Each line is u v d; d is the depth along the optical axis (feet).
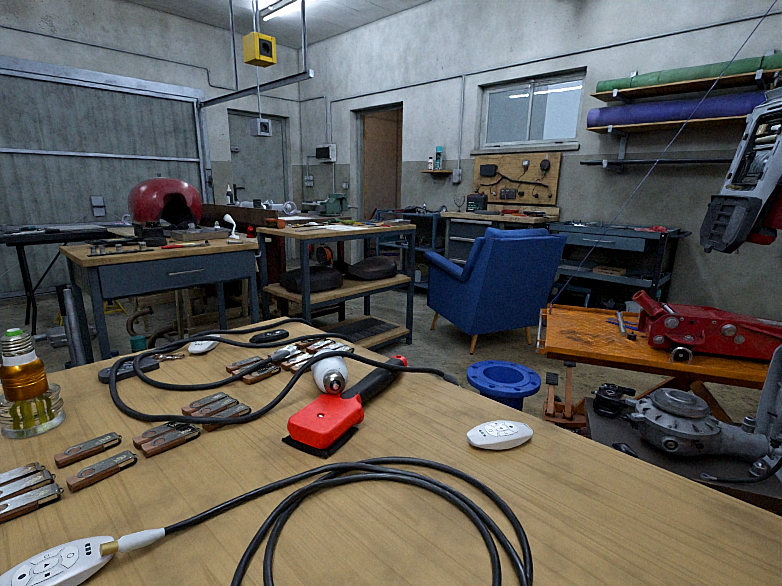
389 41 14.913
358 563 1.025
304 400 1.792
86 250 5.558
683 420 3.522
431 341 10.046
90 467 1.302
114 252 5.317
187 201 9.716
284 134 19.303
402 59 14.653
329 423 1.464
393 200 24.774
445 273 9.630
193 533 1.105
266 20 15.291
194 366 2.107
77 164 13.725
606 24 10.200
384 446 1.485
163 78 15.021
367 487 1.282
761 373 4.355
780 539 1.114
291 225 8.622
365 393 1.715
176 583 0.967
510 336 10.461
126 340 9.821
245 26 15.900
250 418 1.617
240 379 1.975
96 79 13.642
